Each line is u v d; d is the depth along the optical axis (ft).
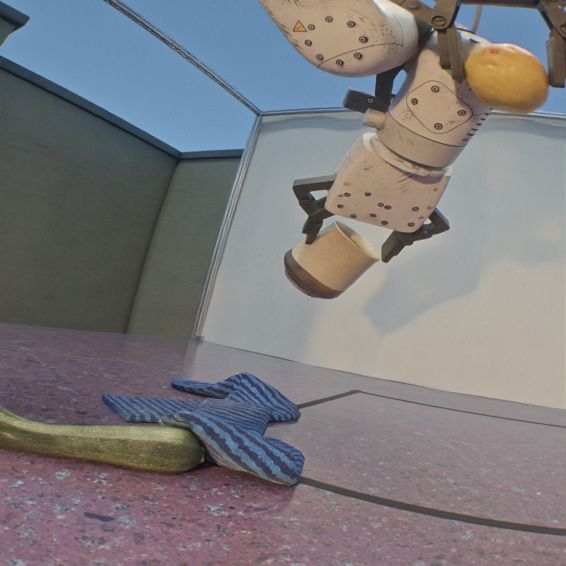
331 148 4.185
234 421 1.349
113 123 5.525
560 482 1.038
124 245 6.335
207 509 0.720
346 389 2.651
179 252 6.512
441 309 3.447
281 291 4.132
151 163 6.430
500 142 3.409
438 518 0.784
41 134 4.627
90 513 0.593
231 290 4.323
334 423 1.662
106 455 0.800
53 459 0.778
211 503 0.752
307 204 1.433
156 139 6.321
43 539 0.464
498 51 0.637
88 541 0.499
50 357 1.857
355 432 1.553
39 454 0.781
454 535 0.691
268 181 4.400
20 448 0.748
